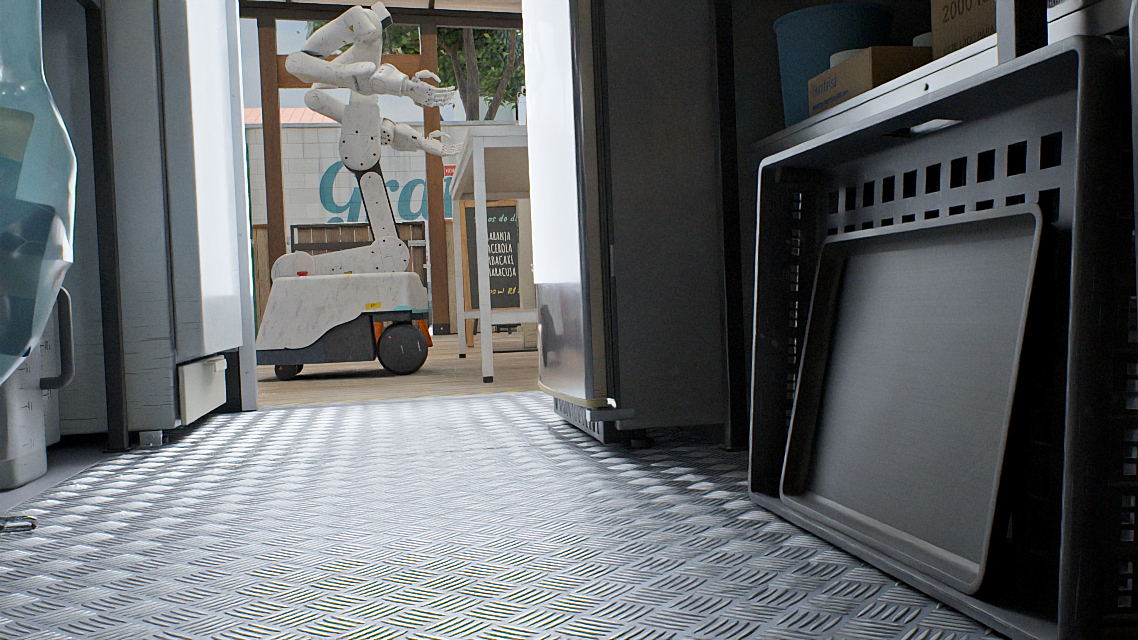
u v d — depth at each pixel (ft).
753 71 5.515
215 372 7.758
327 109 13.596
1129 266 2.145
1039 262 2.482
